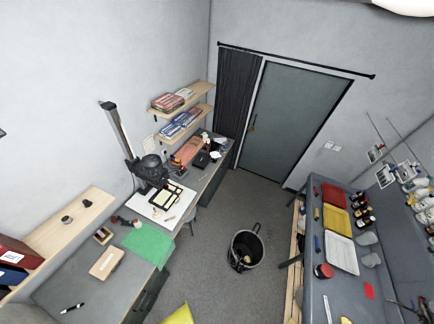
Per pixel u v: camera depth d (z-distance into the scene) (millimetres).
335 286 1364
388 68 1475
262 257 1748
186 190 1744
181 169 1907
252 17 1648
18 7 618
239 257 2124
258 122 2461
